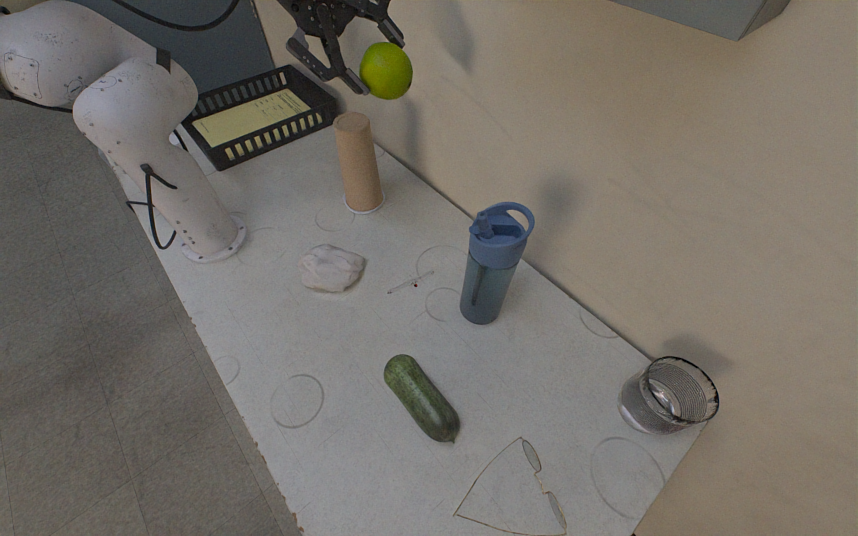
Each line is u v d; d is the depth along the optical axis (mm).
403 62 451
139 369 1342
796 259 363
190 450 1181
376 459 490
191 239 646
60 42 454
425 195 801
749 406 494
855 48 266
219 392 1293
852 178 302
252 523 1066
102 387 1302
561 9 410
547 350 585
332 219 756
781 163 333
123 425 1226
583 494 467
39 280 1576
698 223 418
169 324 1453
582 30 405
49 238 1720
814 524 513
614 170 464
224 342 590
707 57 334
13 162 2056
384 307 631
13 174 1995
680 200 420
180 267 680
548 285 660
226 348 584
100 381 1315
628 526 447
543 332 604
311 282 628
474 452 496
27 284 1564
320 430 511
